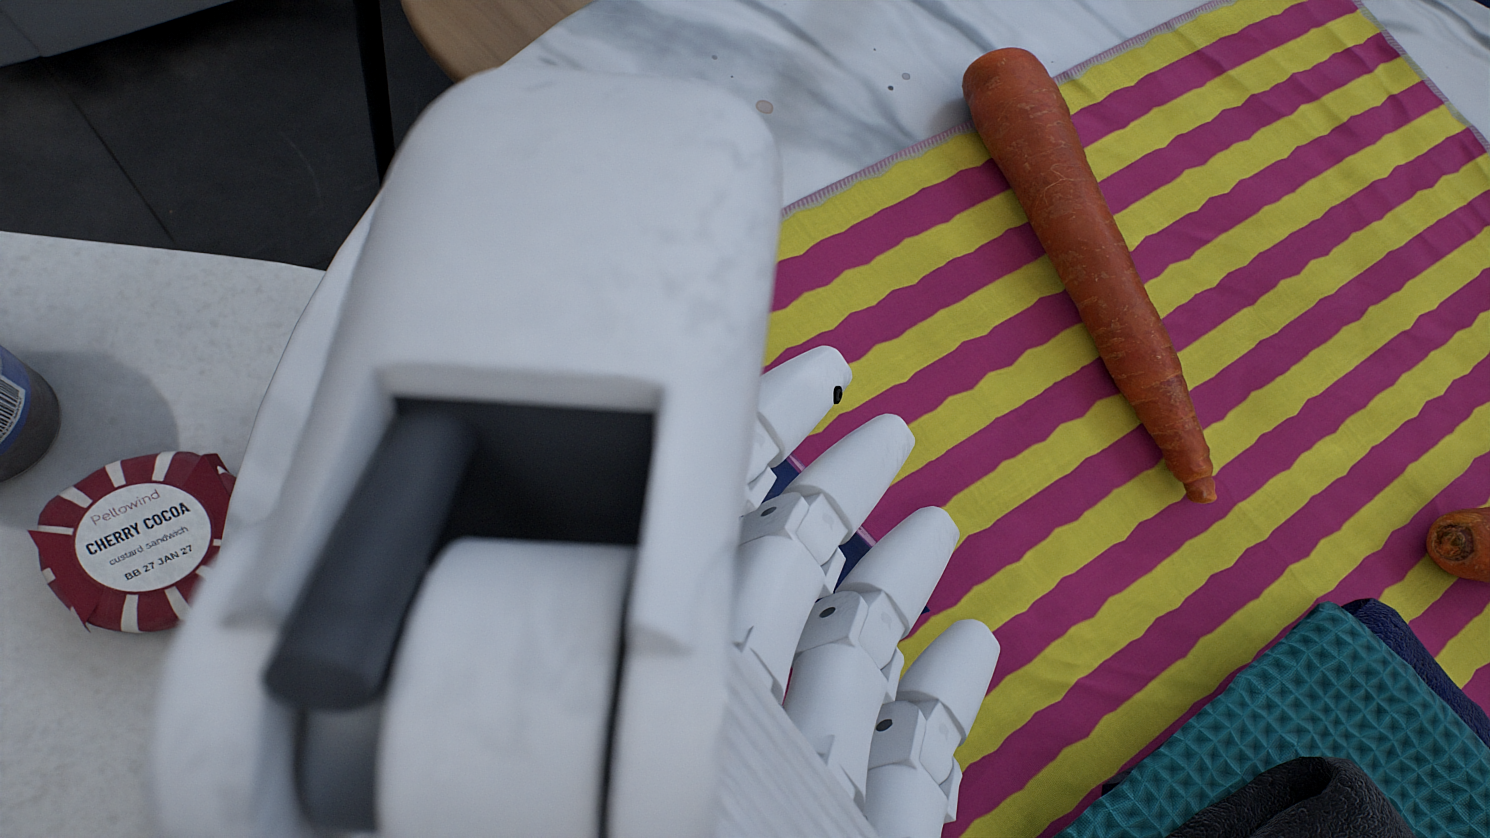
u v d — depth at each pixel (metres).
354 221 1.018
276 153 1.019
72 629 0.466
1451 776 0.258
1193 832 0.237
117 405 0.498
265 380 0.518
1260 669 0.259
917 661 0.169
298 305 0.531
